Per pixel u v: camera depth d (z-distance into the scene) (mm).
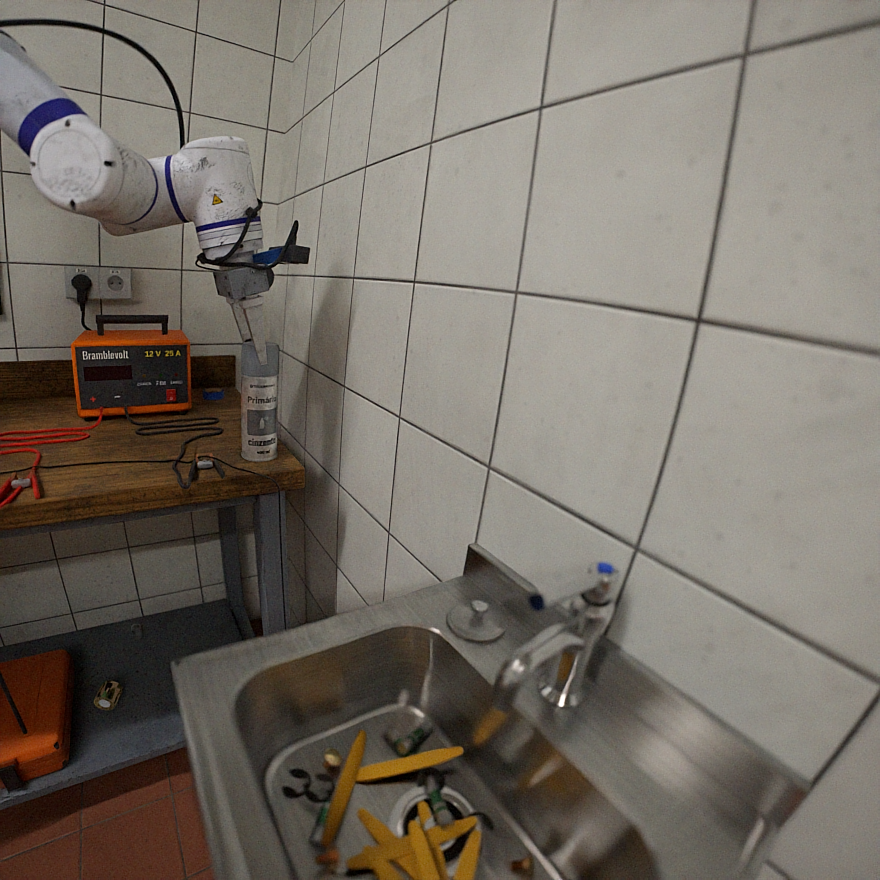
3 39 349
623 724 341
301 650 391
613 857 268
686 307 310
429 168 554
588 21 336
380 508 741
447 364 561
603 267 366
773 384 264
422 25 535
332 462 893
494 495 511
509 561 498
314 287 910
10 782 643
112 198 411
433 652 451
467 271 514
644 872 238
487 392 506
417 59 553
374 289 698
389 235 650
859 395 223
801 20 214
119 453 677
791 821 253
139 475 616
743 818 258
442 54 507
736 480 290
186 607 1259
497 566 495
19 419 750
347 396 808
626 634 374
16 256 798
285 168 1052
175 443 755
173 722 884
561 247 401
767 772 258
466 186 499
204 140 510
